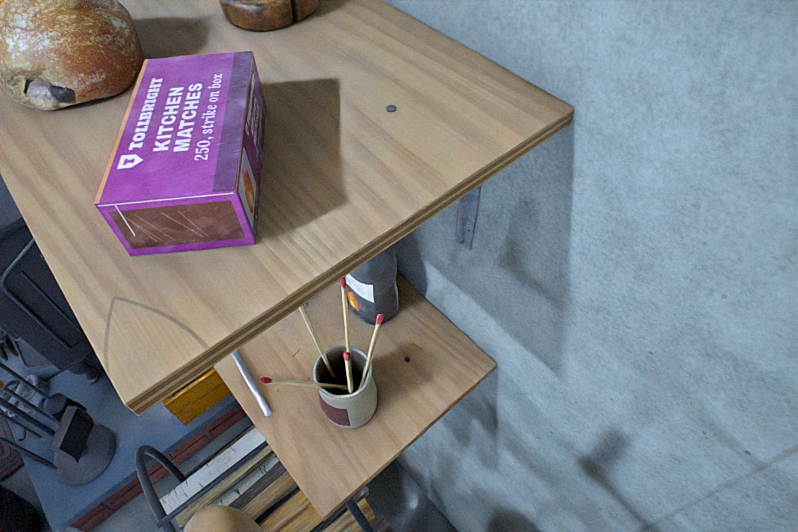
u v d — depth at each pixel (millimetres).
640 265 370
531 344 551
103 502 1381
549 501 760
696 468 445
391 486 1495
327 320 680
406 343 659
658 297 373
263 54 379
